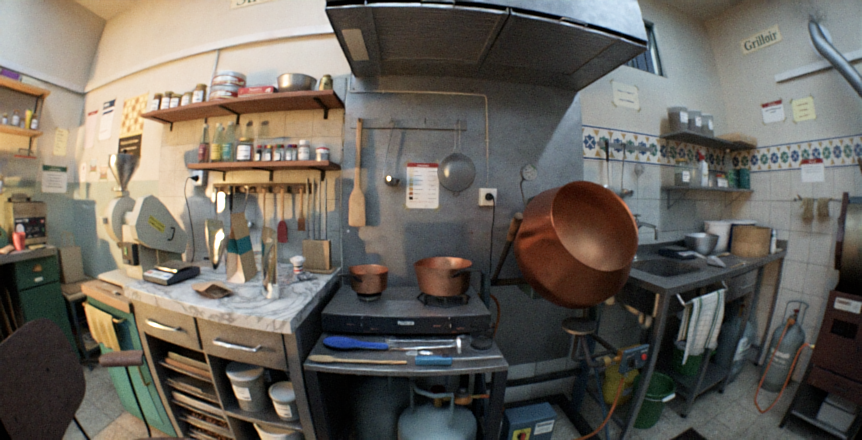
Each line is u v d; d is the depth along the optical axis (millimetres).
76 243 1195
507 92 1430
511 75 1341
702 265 1095
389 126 1370
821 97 590
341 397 1258
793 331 685
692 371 1089
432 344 936
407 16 878
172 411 695
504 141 1428
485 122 1421
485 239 1422
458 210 1412
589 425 1092
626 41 862
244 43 1309
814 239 734
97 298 645
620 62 1039
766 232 982
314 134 1362
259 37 1305
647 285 990
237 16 1324
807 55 619
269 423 738
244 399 759
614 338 1488
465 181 1325
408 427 854
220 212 1323
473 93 1417
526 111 1437
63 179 1061
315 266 1233
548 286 880
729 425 673
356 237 1378
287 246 1352
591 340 1231
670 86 1527
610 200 1010
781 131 1031
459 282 1089
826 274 577
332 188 1369
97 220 1231
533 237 929
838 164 517
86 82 1179
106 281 772
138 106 1266
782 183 1057
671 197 1516
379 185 1385
